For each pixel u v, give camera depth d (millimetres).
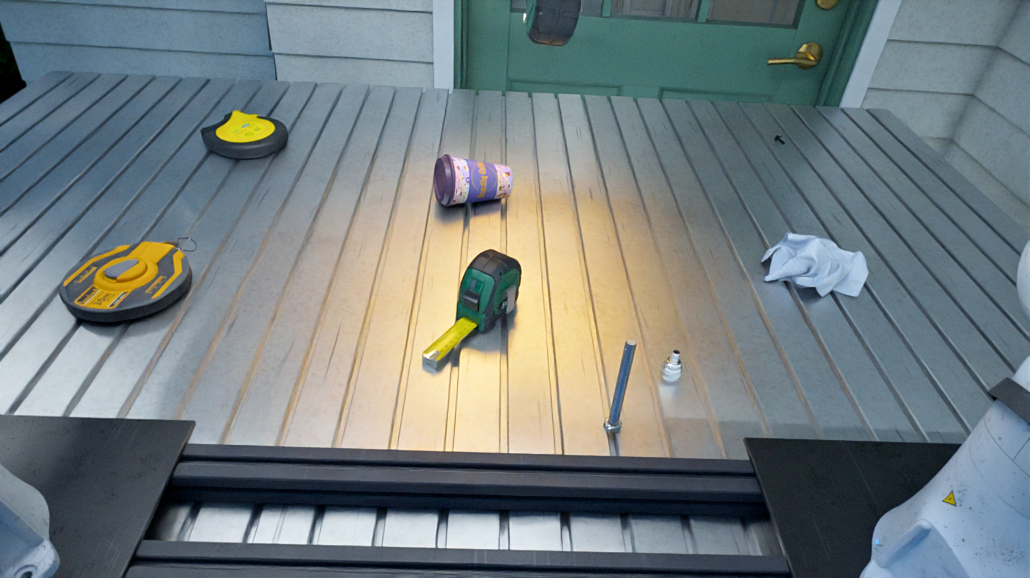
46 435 638
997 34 1514
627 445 721
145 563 556
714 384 800
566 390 781
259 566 559
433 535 626
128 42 1884
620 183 1184
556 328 867
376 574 551
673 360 782
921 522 513
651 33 1617
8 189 1070
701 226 1083
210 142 1181
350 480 622
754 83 1685
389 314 873
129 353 794
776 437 740
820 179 1249
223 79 1473
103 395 741
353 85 1482
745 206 1150
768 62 1593
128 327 847
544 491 630
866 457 665
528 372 801
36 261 930
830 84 1644
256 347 812
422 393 766
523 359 818
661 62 1660
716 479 642
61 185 1088
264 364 790
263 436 707
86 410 723
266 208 1062
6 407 721
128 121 1286
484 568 565
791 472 646
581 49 1646
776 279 977
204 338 820
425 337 841
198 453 637
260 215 1045
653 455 712
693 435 736
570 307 902
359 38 1565
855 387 808
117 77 1454
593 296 924
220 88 1433
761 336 874
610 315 893
